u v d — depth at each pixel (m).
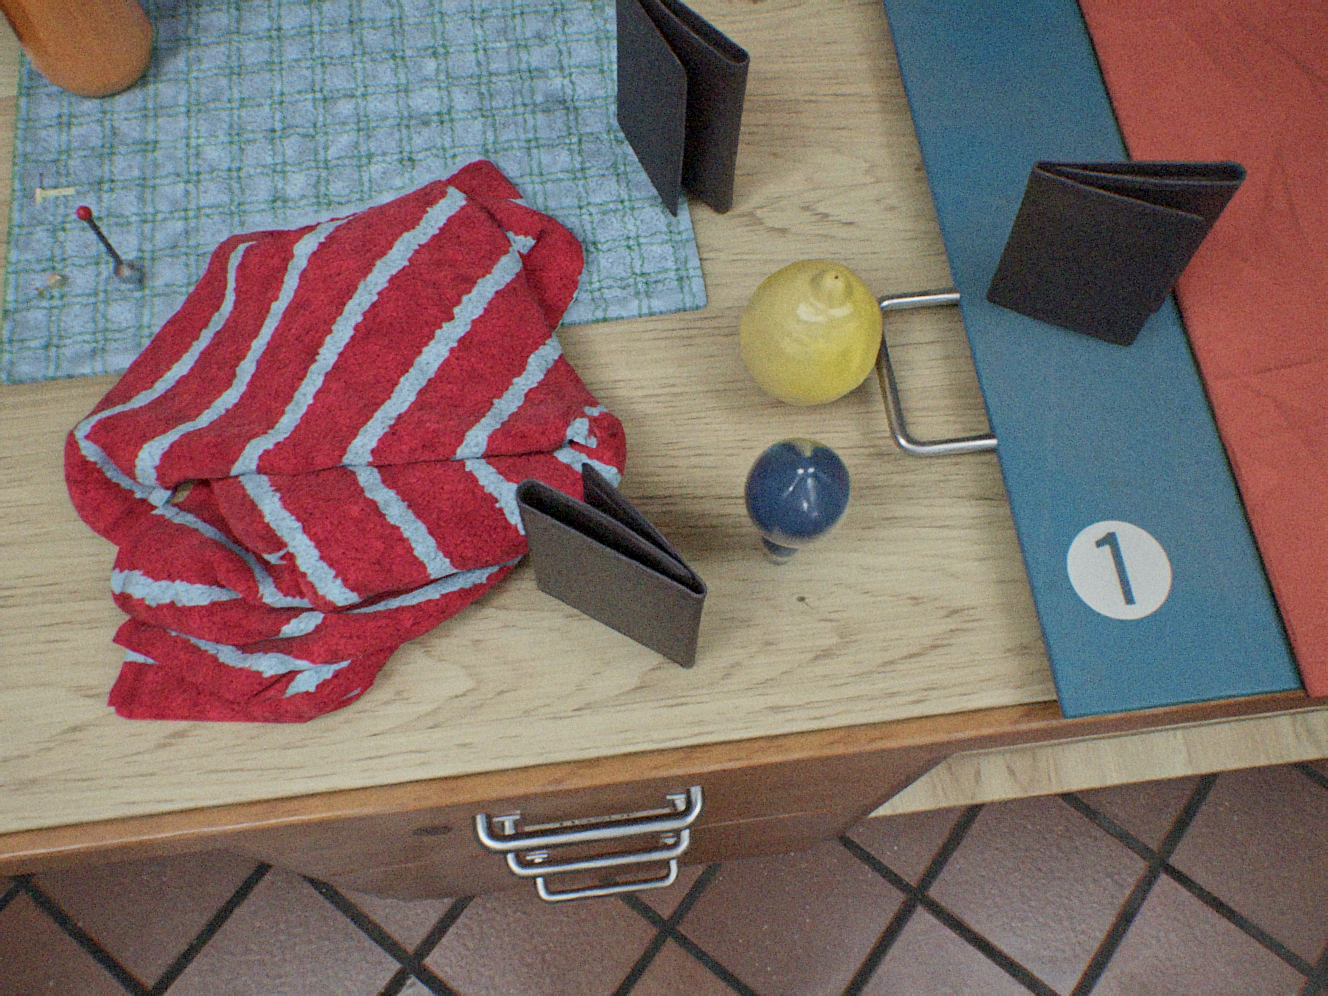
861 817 1.192
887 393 0.568
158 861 1.366
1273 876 1.385
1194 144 0.619
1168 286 0.522
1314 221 0.603
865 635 0.546
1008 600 0.554
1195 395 0.571
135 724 0.525
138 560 0.524
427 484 0.510
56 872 1.359
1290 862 1.391
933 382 0.594
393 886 1.068
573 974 1.331
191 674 0.513
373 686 0.533
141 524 0.535
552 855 1.000
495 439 0.511
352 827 0.541
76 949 1.330
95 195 0.619
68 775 0.516
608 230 0.618
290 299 0.546
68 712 0.526
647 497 0.569
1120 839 1.398
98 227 0.559
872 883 1.373
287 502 0.501
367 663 0.517
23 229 0.611
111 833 0.508
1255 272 0.591
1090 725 0.543
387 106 0.643
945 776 1.259
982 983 1.336
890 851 1.386
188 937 1.337
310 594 0.498
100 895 1.351
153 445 0.521
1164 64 0.638
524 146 0.636
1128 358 0.577
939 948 1.349
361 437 0.507
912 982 1.335
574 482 0.524
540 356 0.555
